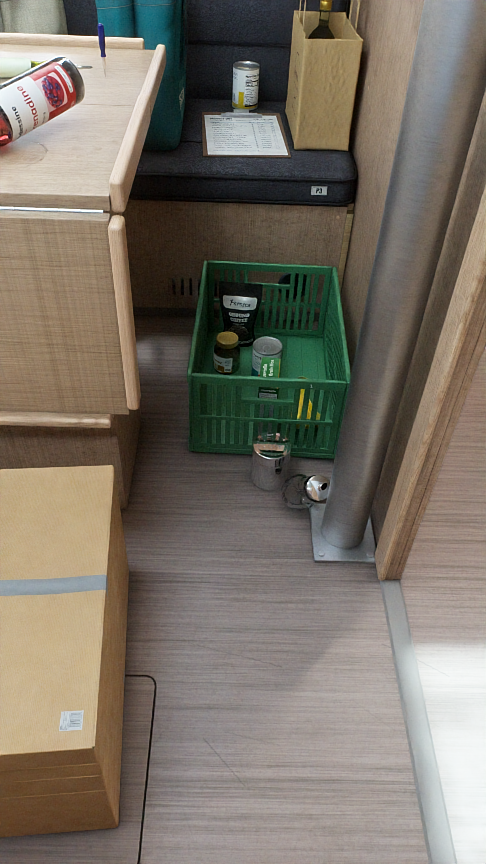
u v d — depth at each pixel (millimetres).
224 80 1993
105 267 946
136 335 1880
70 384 1098
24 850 962
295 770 1053
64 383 1097
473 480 1520
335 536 1341
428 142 795
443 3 705
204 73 1980
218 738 1085
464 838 992
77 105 1148
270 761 1062
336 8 1874
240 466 1527
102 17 1488
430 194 836
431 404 996
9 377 1088
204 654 1190
